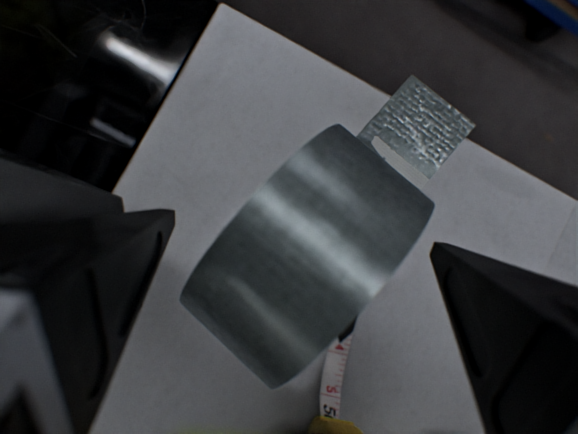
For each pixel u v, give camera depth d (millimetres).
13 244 67
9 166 94
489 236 248
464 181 249
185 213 241
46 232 76
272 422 239
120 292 77
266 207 91
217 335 109
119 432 235
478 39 1289
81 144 240
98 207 108
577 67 1310
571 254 250
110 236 79
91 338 68
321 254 90
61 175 106
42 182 98
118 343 79
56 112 240
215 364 239
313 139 100
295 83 246
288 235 90
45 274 64
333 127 109
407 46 1279
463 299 95
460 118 171
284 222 91
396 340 244
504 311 77
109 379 76
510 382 73
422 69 1279
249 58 245
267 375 103
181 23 245
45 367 52
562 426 59
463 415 244
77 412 64
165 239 105
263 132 244
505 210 249
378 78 1272
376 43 1275
